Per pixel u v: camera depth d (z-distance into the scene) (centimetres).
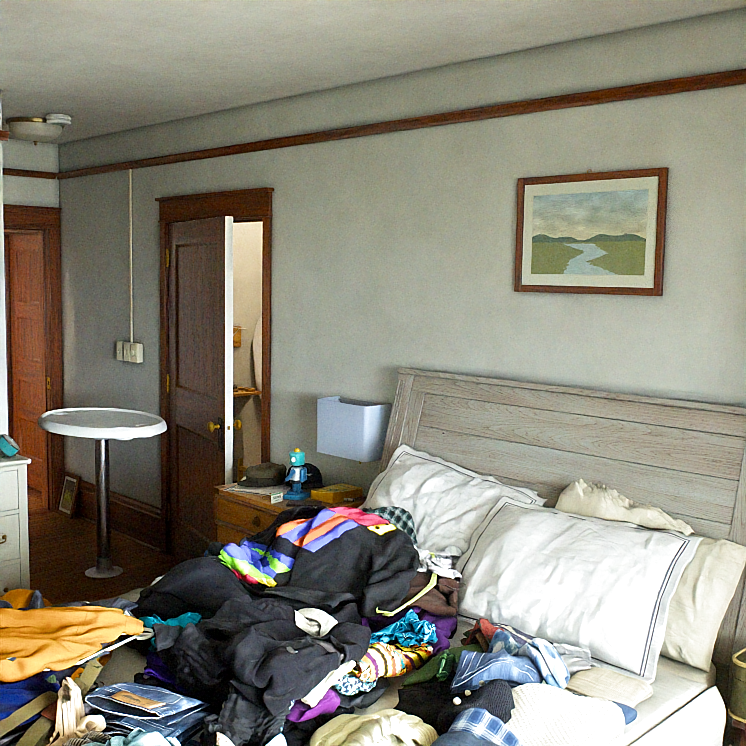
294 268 448.5
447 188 375.4
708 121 294.7
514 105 346.0
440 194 378.3
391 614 266.9
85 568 519.2
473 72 362.1
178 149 515.3
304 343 446.5
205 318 482.8
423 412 380.5
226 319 454.9
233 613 244.5
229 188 482.9
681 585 269.6
